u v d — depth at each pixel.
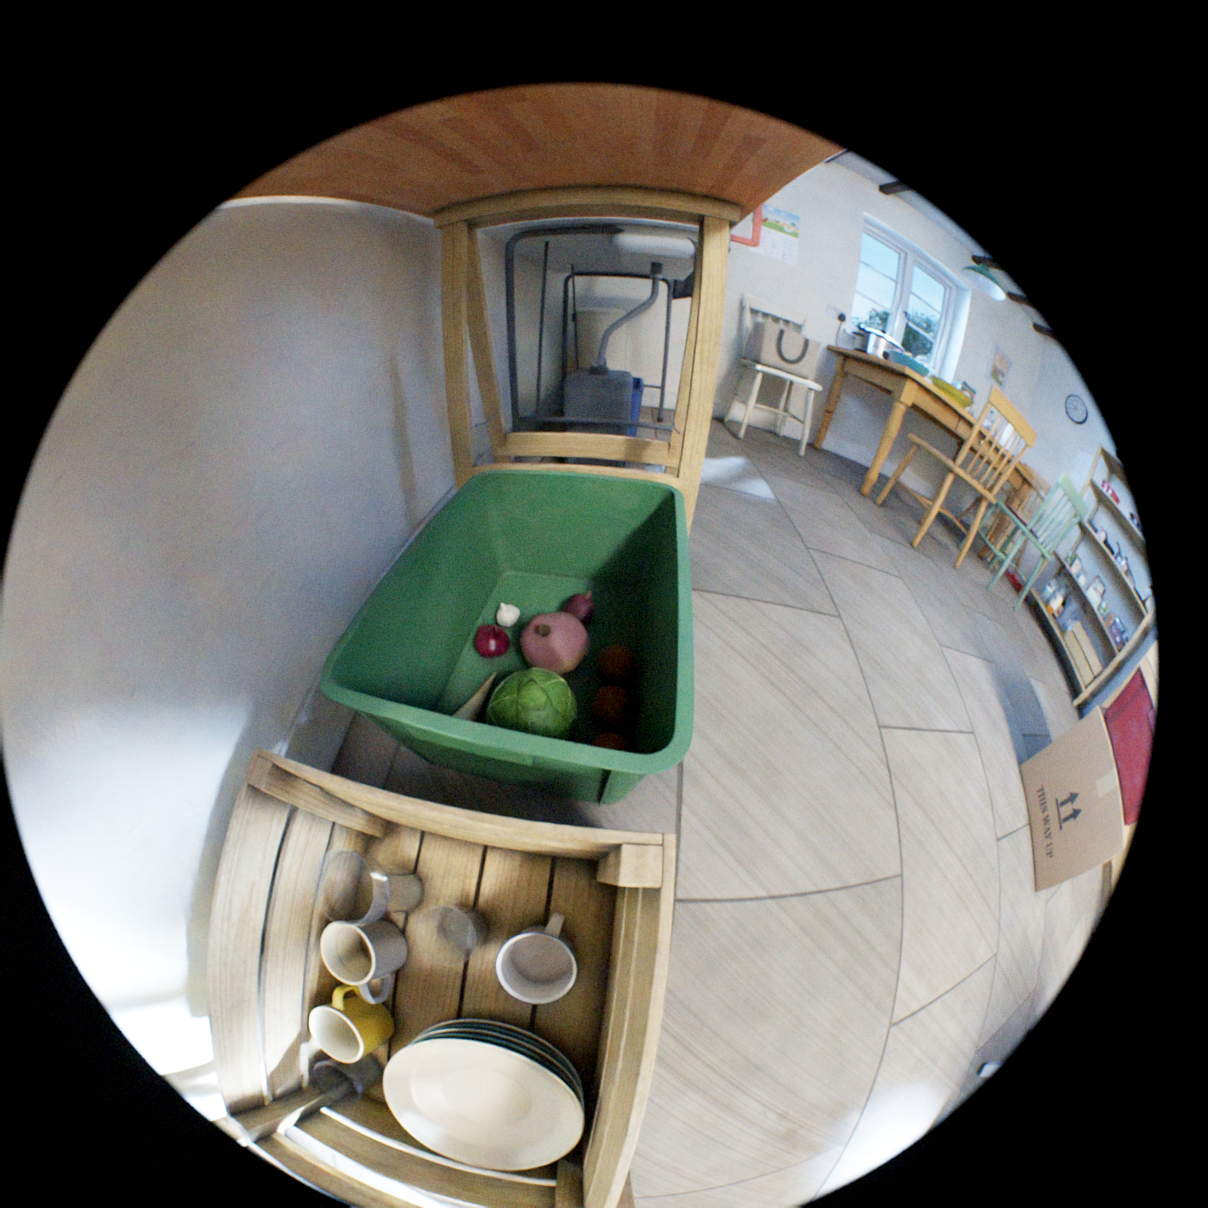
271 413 0.237
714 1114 0.157
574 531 0.628
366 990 0.219
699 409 0.492
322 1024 0.180
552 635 0.503
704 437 0.529
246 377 0.172
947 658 0.621
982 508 0.677
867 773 0.462
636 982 0.181
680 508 0.474
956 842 0.343
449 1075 0.174
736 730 0.524
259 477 0.262
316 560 0.408
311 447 0.330
